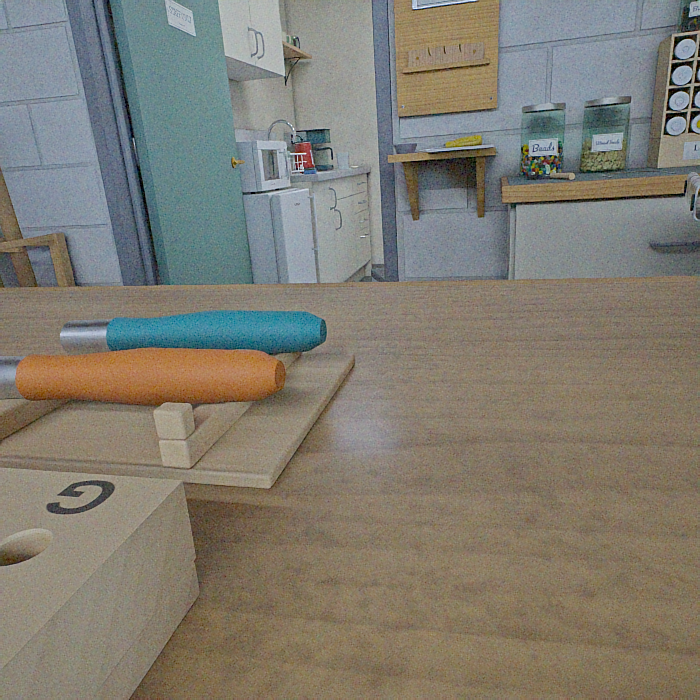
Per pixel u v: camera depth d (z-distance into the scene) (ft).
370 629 0.317
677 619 0.311
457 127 5.311
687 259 3.937
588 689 0.274
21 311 1.158
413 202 5.435
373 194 15.875
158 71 6.930
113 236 6.542
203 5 8.207
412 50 5.104
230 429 0.539
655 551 0.362
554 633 0.306
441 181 5.496
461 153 4.730
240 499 0.448
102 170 6.303
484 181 5.322
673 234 3.908
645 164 5.052
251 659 0.303
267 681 0.290
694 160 4.621
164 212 7.015
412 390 0.633
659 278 1.056
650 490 0.424
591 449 0.486
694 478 0.435
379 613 0.327
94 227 6.563
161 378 0.513
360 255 15.117
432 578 0.351
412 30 5.090
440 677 0.285
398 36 5.131
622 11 4.747
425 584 0.346
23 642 0.222
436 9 4.995
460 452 0.495
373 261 16.483
